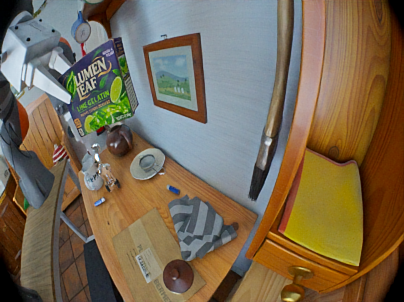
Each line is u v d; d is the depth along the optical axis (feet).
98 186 1.532
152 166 1.682
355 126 0.387
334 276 0.236
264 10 0.502
